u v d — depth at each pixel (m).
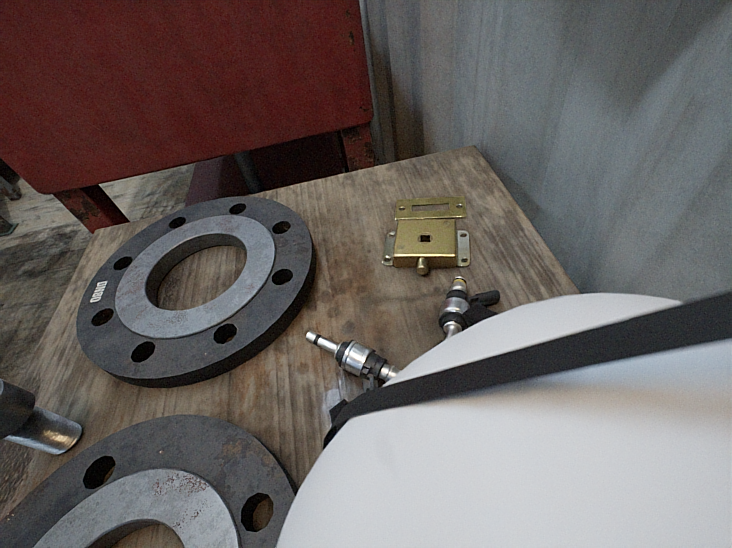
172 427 0.227
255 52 0.419
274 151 0.857
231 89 0.443
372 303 0.286
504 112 0.363
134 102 0.436
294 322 0.285
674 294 0.202
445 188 0.363
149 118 0.452
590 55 0.270
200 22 0.391
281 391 0.249
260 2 0.387
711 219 0.172
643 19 0.223
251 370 0.263
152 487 0.204
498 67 0.342
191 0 0.377
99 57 0.400
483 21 0.349
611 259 0.245
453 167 0.383
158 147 0.480
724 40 0.154
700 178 0.173
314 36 0.417
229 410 0.246
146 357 0.282
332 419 0.075
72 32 0.382
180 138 0.476
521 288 0.275
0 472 0.242
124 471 0.214
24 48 0.387
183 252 0.347
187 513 0.193
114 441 0.227
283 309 0.274
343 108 0.482
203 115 0.460
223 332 0.278
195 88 0.436
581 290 0.301
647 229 0.210
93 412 0.260
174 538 0.203
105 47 0.394
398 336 0.264
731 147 0.158
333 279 0.307
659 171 0.194
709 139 0.166
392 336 0.264
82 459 0.223
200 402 0.253
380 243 0.326
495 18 0.326
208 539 0.185
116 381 0.274
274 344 0.274
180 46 0.403
